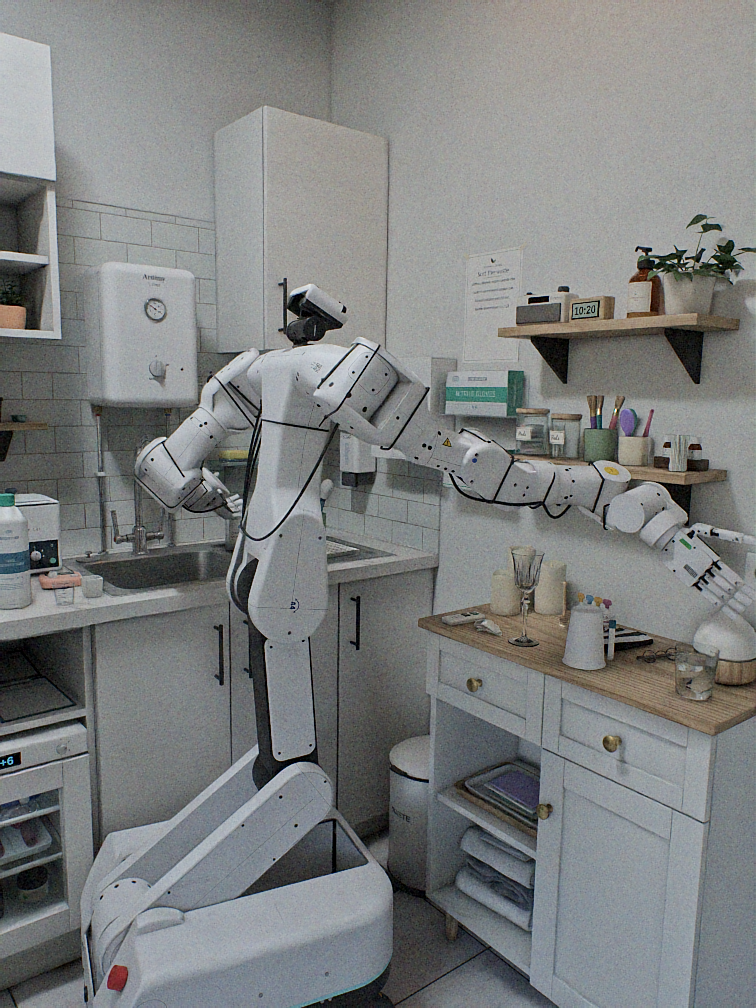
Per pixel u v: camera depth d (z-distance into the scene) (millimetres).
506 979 1856
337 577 2135
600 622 1532
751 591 1357
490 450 1385
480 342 2160
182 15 2270
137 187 2254
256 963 1413
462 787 1945
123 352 2079
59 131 2106
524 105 1975
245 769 1692
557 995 1632
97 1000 1439
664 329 1604
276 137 2155
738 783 1390
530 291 2008
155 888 1508
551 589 1897
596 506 1523
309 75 2549
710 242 1622
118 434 2305
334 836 1921
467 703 1777
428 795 1946
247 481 1649
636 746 1436
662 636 1786
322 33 2559
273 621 1489
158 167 2284
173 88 2281
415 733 2431
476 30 2080
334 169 2283
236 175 2277
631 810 1448
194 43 2302
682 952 1386
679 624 1750
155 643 1850
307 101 2557
